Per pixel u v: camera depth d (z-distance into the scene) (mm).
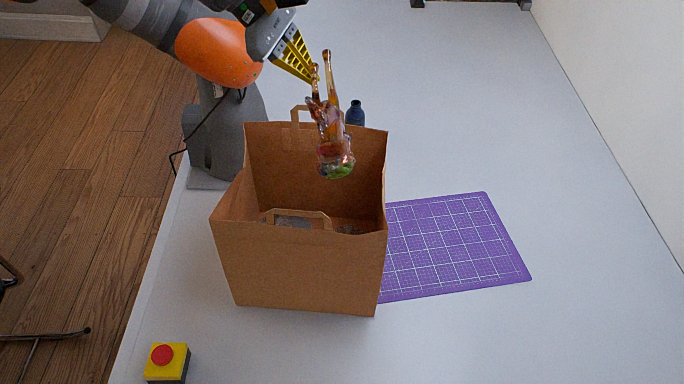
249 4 641
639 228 1248
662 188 1232
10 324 1795
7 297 1869
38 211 2162
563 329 1044
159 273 1103
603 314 1073
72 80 2845
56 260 1989
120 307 1853
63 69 2917
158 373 894
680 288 1128
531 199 1305
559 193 1324
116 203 2210
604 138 1486
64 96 2738
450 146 1443
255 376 949
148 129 2573
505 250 1180
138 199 2231
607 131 1472
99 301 1868
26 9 2996
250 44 653
